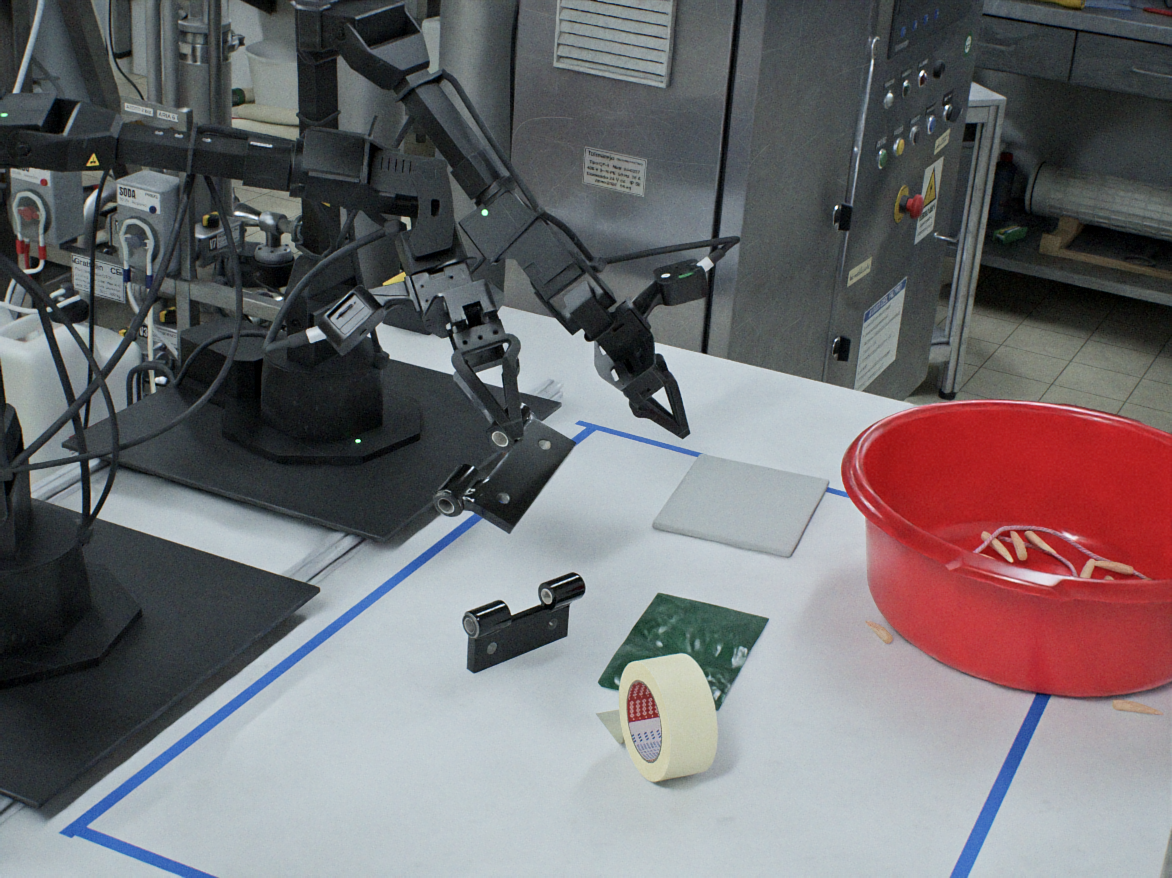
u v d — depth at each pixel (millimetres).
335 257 1519
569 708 1625
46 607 1582
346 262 1985
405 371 2183
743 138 2415
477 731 1584
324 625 1720
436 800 1494
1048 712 1671
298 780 1505
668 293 1858
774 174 2515
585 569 1846
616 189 2520
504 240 1838
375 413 2012
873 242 2992
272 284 4099
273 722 1576
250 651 1672
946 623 1687
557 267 1836
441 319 1506
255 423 2010
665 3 2391
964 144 4935
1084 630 1635
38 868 1387
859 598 1831
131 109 3330
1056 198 5144
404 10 1877
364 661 1670
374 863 1418
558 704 1629
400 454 1987
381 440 1993
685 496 1985
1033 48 4696
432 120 1833
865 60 2731
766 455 2108
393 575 1808
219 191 3733
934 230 3302
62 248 3489
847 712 1649
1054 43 4669
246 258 4910
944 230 3362
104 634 1614
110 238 3763
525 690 1645
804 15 2466
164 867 1397
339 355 2002
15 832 1423
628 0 2410
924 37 2942
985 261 4968
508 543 1883
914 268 3247
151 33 3667
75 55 4301
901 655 1741
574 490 1998
